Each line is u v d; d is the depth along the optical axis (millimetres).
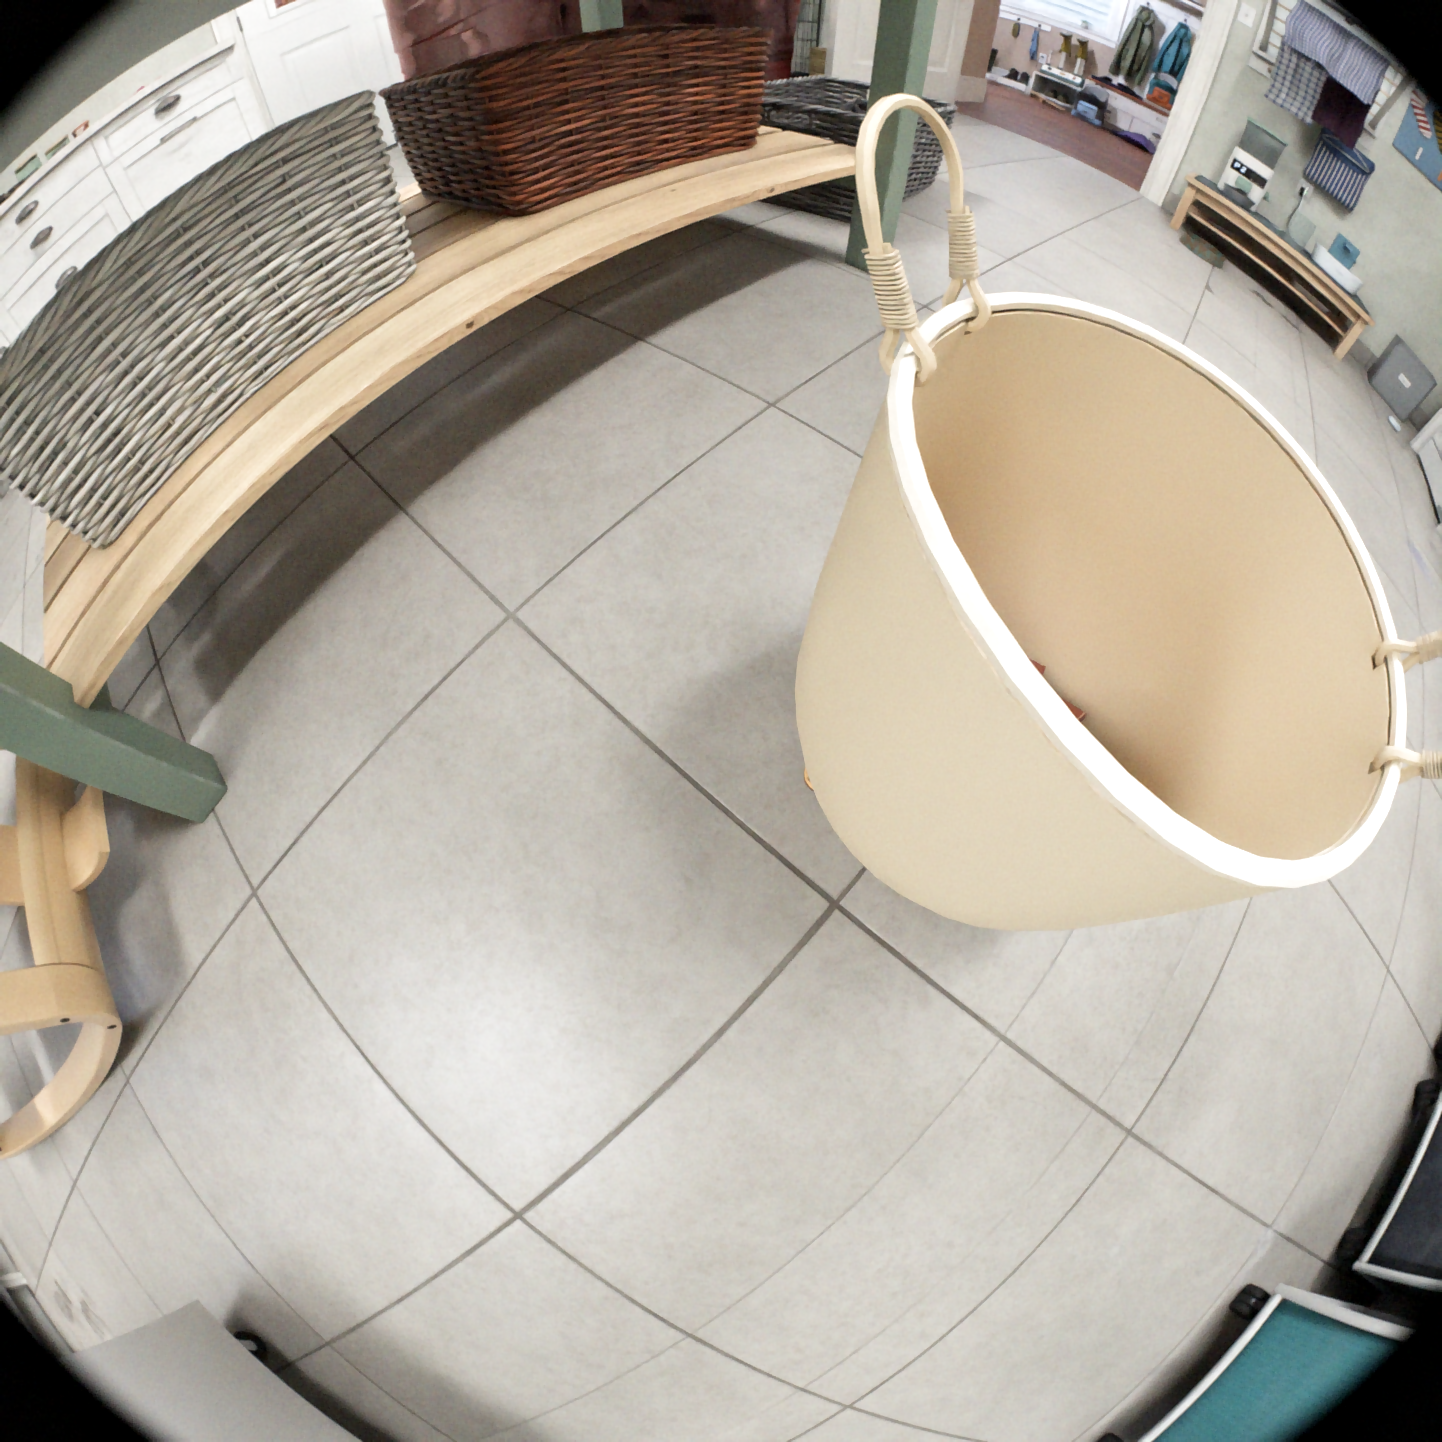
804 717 345
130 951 399
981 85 1762
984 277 817
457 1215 339
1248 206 893
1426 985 336
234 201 230
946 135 141
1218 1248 269
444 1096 384
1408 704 510
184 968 402
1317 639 212
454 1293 302
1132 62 1712
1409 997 338
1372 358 989
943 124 136
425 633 540
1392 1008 341
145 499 352
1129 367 244
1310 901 420
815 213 893
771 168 556
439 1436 195
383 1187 342
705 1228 347
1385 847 430
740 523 582
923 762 209
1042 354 253
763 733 502
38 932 244
